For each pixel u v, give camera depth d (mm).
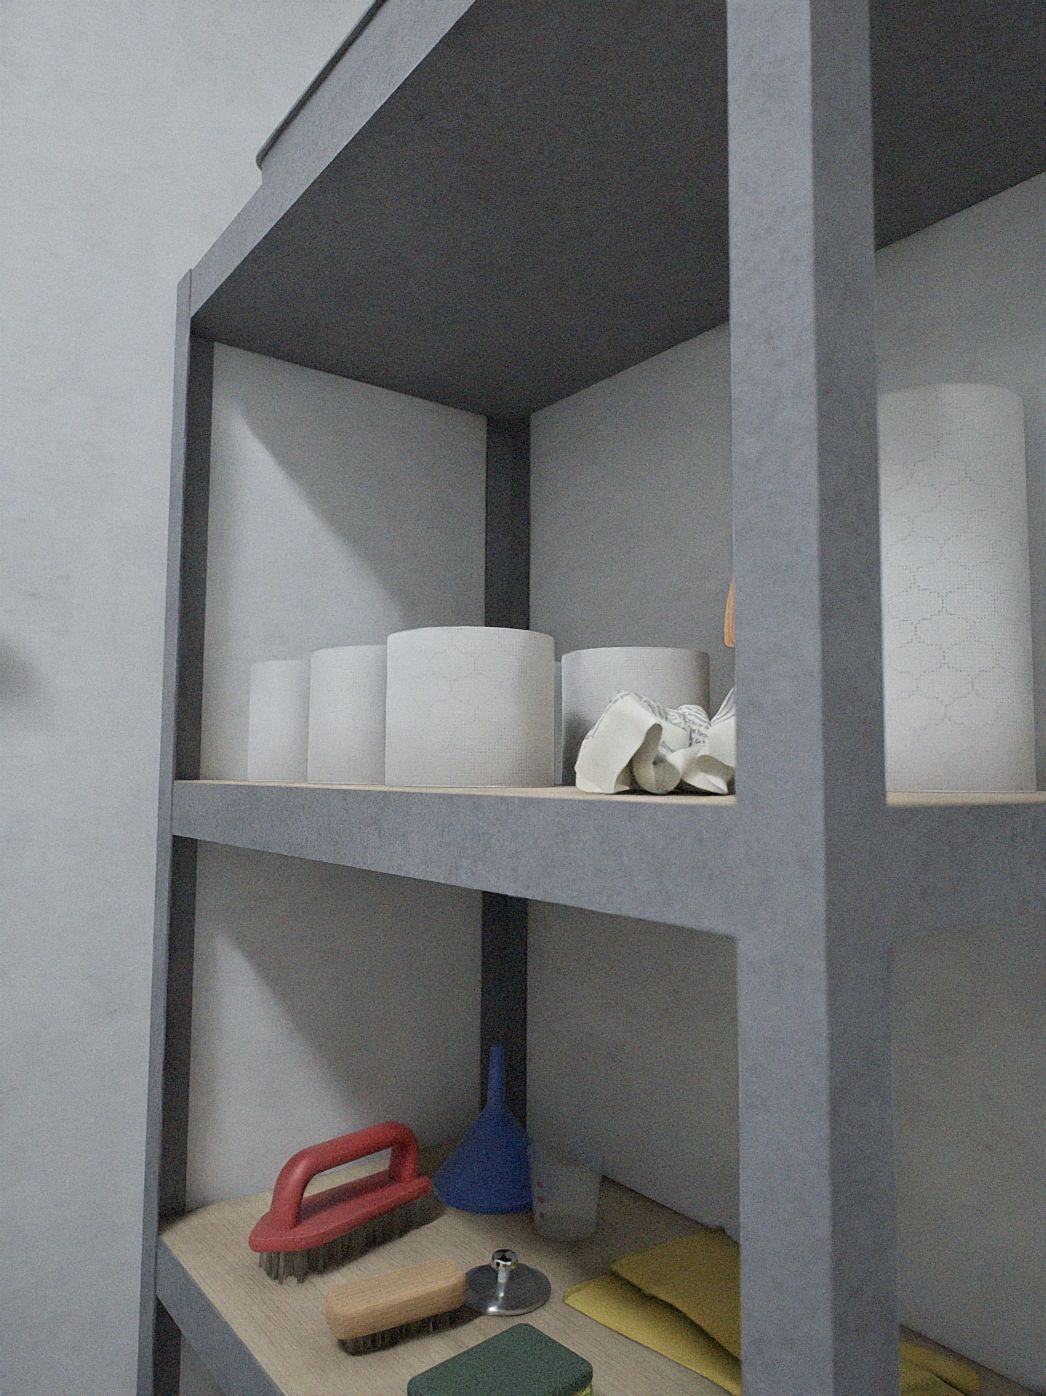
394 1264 743
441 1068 1002
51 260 818
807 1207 298
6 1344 751
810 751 306
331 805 577
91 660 818
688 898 346
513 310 829
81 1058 795
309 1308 682
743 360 336
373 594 986
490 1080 888
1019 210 648
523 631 599
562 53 531
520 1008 1028
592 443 990
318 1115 917
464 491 1063
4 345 792
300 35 974
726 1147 803
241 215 757
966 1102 645
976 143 605
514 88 559
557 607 1021
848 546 317
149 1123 812
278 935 904
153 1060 812
